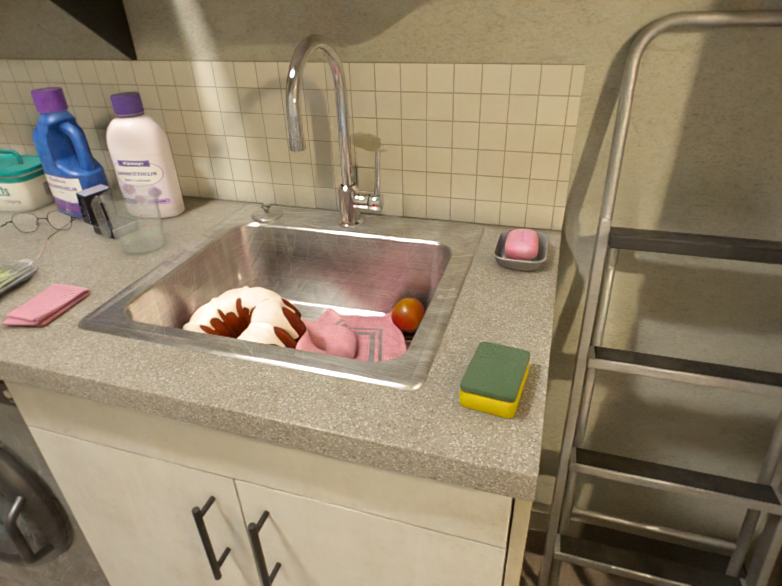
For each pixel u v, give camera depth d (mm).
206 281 1020
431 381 658
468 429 587
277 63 1032
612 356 993
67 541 1161
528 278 872
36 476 1049
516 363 633
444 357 699
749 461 1167
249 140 1136
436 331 744
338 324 1050
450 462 556
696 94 856
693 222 955
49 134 1085
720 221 940
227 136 1148
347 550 771
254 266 1141
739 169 891
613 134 884
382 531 722
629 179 952
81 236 1078
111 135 1062
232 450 734
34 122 1292
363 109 1026
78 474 908
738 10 788
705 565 1355
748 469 1178
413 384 649
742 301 998
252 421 623
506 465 542
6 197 1191
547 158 967
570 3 847
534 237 917
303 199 1168
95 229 1075
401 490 666
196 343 737
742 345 1041
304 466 702
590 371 1065
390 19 940
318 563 814
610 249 975
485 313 786
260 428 625
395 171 1070
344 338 993
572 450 1113
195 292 992
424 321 769
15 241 1067
